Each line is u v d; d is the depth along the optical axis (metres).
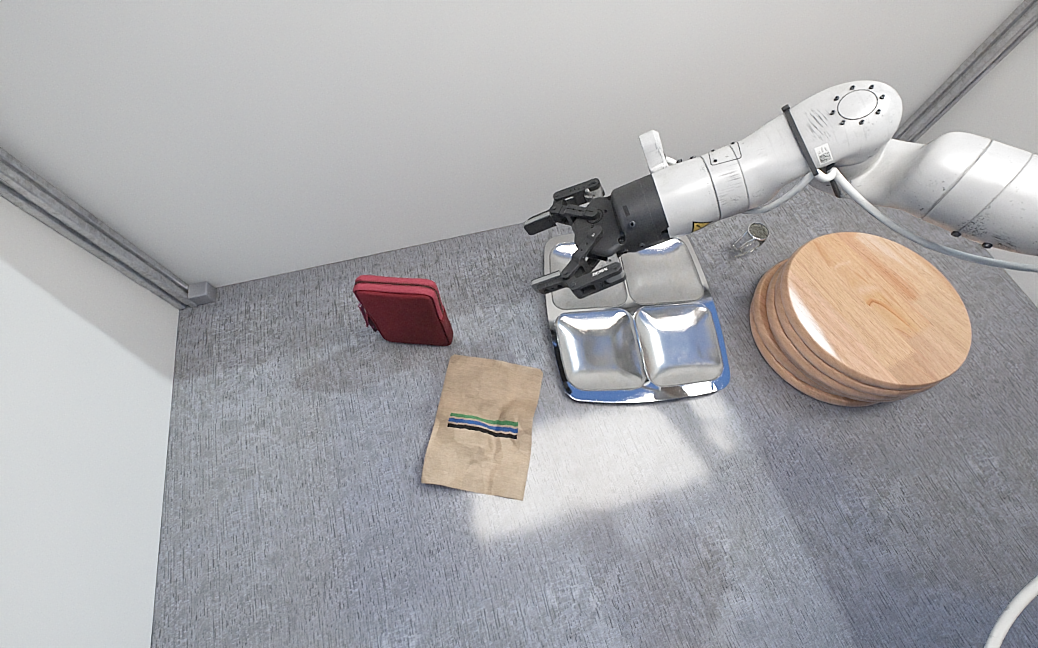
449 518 0.588
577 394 0.646
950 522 0.583
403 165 0.614
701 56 0.579
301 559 0.567
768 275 0.711
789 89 0.674
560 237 0.771
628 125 0.655
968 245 0.778
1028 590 0.318
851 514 0.588
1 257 0.459
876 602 0.544
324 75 0.476
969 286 0.741
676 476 0.610
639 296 0.727
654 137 0.453
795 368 0.643
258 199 0.602
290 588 0.553
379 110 0.530
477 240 0.787
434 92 0.527
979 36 0.677
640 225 0.445
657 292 0.735
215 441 0.633
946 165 0.341
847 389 0.593
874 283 0.621
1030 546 0.570
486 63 0.511
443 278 0.752
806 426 0.639
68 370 0.505
